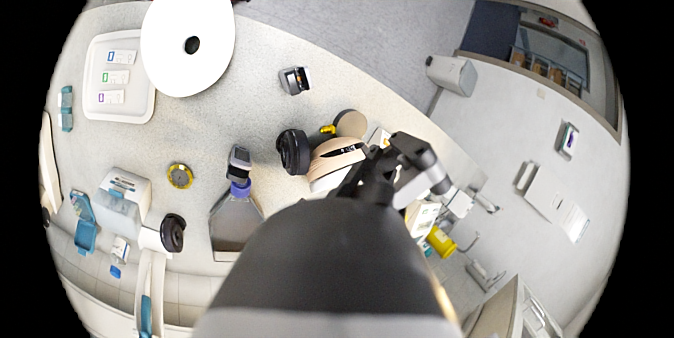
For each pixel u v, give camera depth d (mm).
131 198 152
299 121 287
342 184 103
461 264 989
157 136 187
